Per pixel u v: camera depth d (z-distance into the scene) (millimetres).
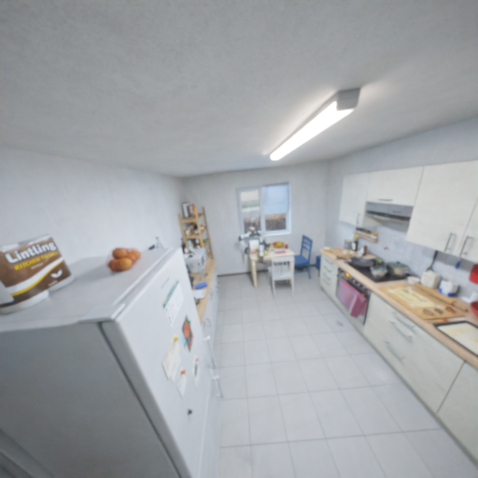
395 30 383
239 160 1985
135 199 1689
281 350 2148
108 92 473
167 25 307
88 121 622
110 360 504
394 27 374
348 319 2467
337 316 2558
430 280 1657
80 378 530
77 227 1044
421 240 1513
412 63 515
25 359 496
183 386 815
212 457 1144
